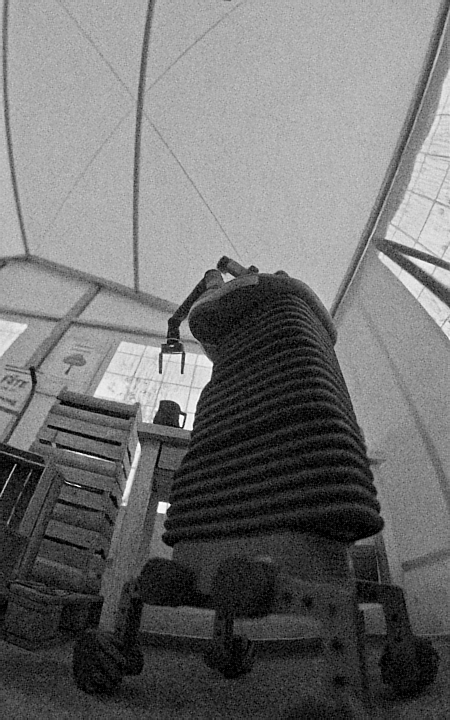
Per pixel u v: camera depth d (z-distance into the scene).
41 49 1.564
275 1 1.047
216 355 0.862
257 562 0.330
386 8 0.878
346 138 1.521
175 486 0.663
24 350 2.193
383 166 1.545
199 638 0.987
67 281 3.148
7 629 0.377
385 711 0.222
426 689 0.258
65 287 3.042
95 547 0.943
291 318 0.744
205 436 0.670
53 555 0.865
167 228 2.460
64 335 2.426
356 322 1.948
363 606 0.747
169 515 0.628
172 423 1.213
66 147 2.206
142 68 1.532
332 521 0.379
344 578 0.398
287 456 0.505
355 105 1.361
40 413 1.789
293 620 1.124
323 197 1.829
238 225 2.202
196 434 0.702
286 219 2.033
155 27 1.346
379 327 1.638
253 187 1.959
